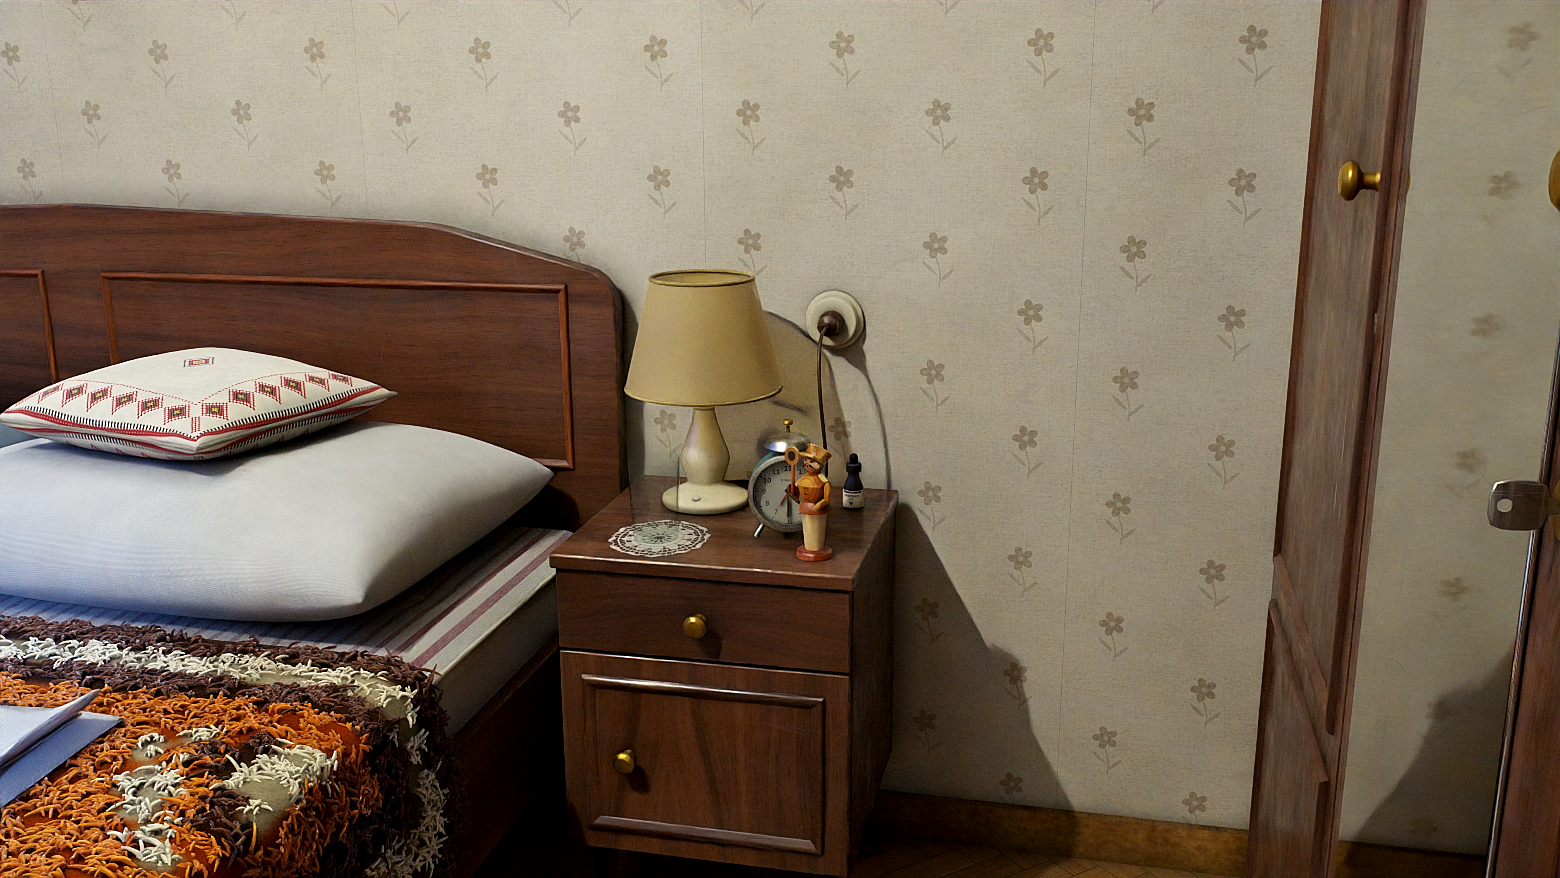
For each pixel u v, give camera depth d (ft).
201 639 5.329
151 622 5.653
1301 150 5.935
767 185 6.505
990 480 6.604
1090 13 5.996
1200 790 6.740
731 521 6.188
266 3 6.860
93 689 4.942
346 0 6.760
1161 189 6.105
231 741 4.506
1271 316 6.129
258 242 6.987
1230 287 6.138
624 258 6.755
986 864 6.878
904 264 6.447
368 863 4.611
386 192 6.959
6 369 7.528
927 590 6.813
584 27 6.522
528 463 6.626
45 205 7.230
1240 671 6.551
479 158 6.801
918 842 7.079
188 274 7.111
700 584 5.685
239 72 6.984
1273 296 6.106
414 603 5.859
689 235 6.651
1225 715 6.620
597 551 5.811
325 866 4.392
